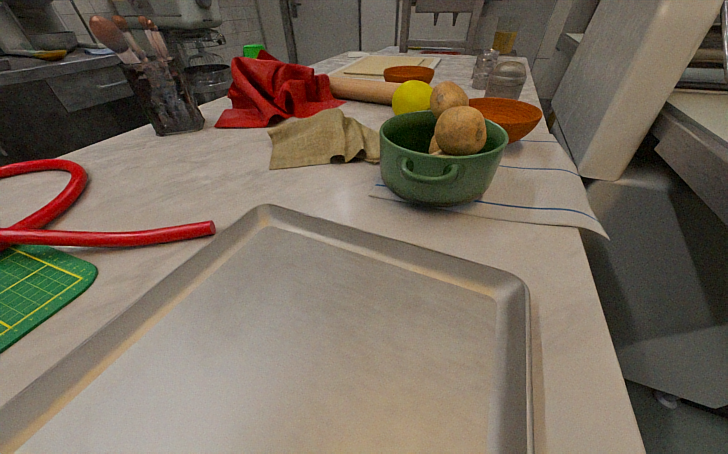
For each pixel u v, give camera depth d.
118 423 0.153
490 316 0.198
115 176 0.376
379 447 0.142
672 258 0.557
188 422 0.152
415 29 2.377
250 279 0.230
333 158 0.403
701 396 0.759
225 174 0.373
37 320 0.203
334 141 0.412
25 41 1.353
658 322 0.664
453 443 0.142
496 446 0.139
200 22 1.652
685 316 0.626
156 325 0.199
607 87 0.495
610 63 0.508
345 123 0.446
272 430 0.149
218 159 0.409
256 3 2.762
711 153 0.341
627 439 0.143
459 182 0.257
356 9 2.557
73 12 1.599
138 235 0.257
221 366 0.175
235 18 2.587
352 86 0.596
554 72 2.286
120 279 0.234
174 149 0.441
